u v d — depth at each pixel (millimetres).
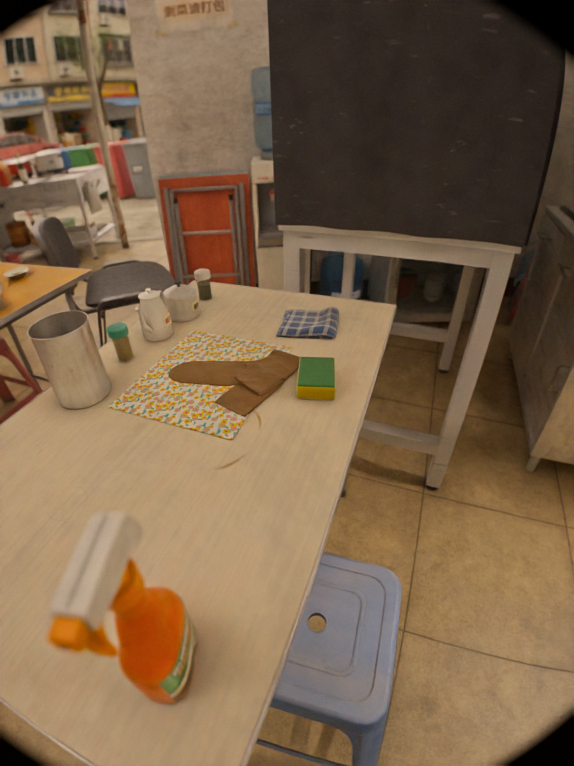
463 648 947
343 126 811
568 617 973
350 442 596
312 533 474
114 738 302
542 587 1056
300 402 679
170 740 304
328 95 790
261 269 2158
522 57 615
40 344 605
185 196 2154
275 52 769
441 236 868
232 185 2114
